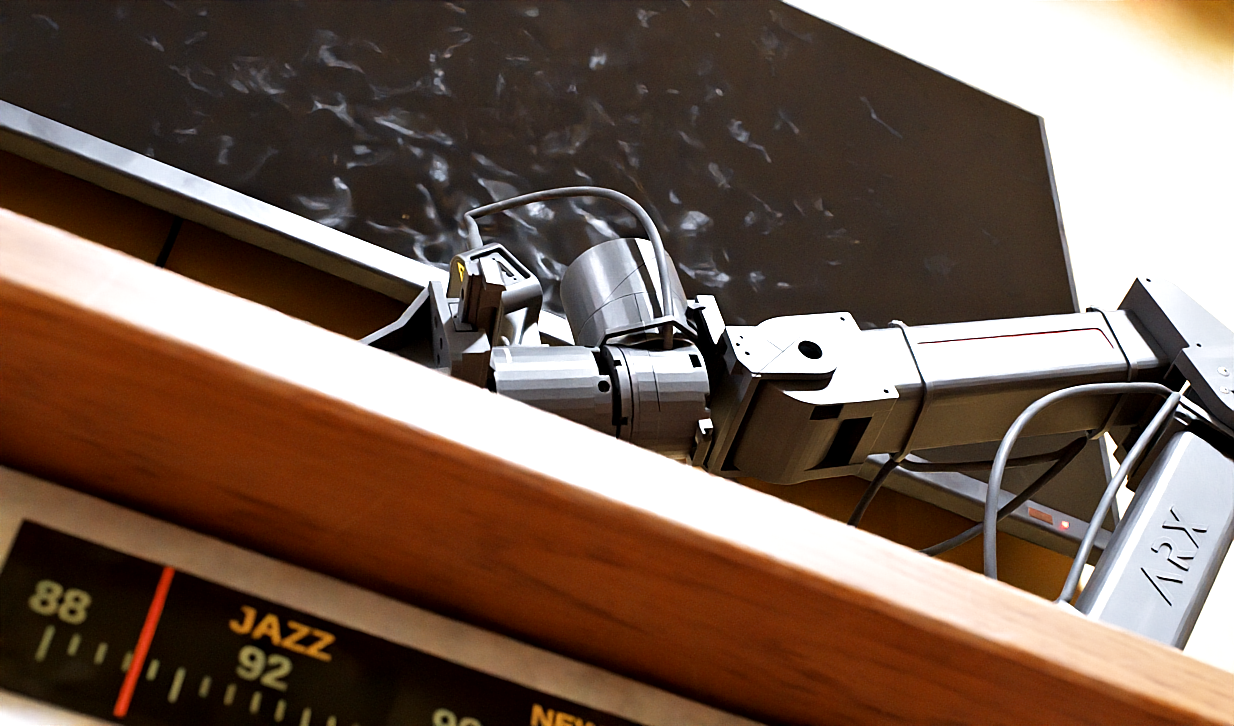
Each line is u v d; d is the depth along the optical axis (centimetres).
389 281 109.0
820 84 148.3
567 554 45.3
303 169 111.9
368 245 109.7
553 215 119.9
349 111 118.0
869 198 139.2
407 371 44.0
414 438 42.8
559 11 138.2
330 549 45.8
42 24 110.6
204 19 118.0
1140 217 172.1
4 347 41.6
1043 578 127.3
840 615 46.1
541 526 44.6
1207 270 170.7
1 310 40.8
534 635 47.7
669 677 48.5
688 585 45.8
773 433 84.0
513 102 127.0
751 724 48.1
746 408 83.3
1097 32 198.2
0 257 40.8
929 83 157.0
